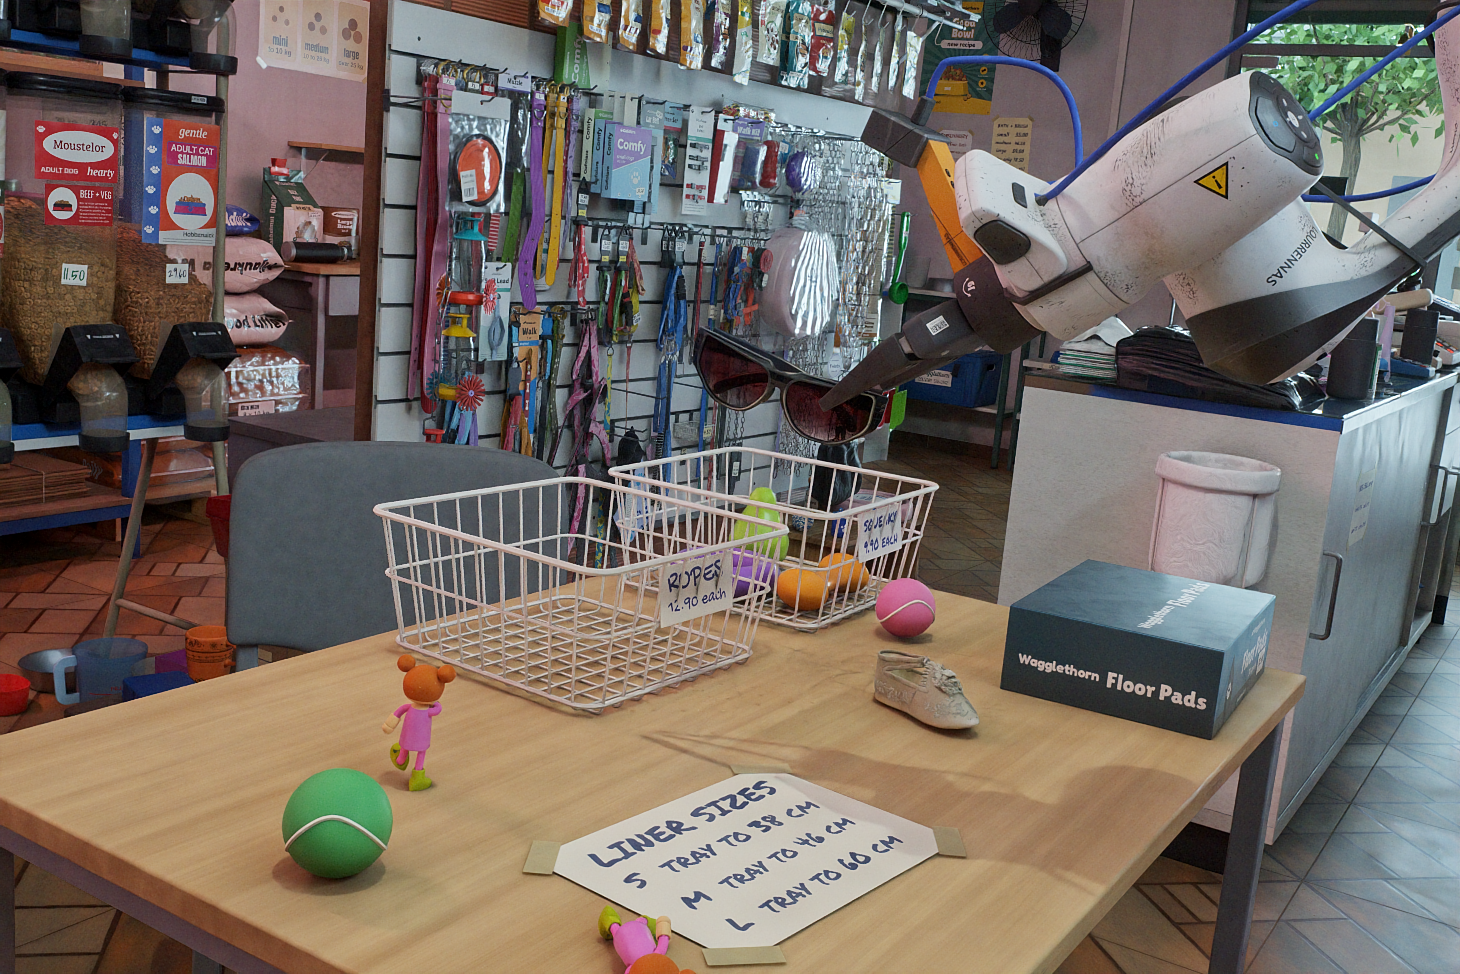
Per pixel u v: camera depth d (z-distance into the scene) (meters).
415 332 2.968
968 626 1.515
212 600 3.997
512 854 0.905
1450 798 3.313
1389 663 3.894
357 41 5.838
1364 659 3.505
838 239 4.472
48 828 0.899
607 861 0.903
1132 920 2.581
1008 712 1.255
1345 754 3.547
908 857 0.946
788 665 1.332
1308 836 3.025
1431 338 3.736
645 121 3.433
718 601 1.242
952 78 7.547
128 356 2.697
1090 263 0.837
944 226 0.912
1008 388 7.571
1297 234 0.876
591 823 0.960
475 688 1.199
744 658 1.312
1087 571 1.459
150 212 2.799
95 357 2.641
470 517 2.113
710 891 0.876
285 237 5.354
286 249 5.228
